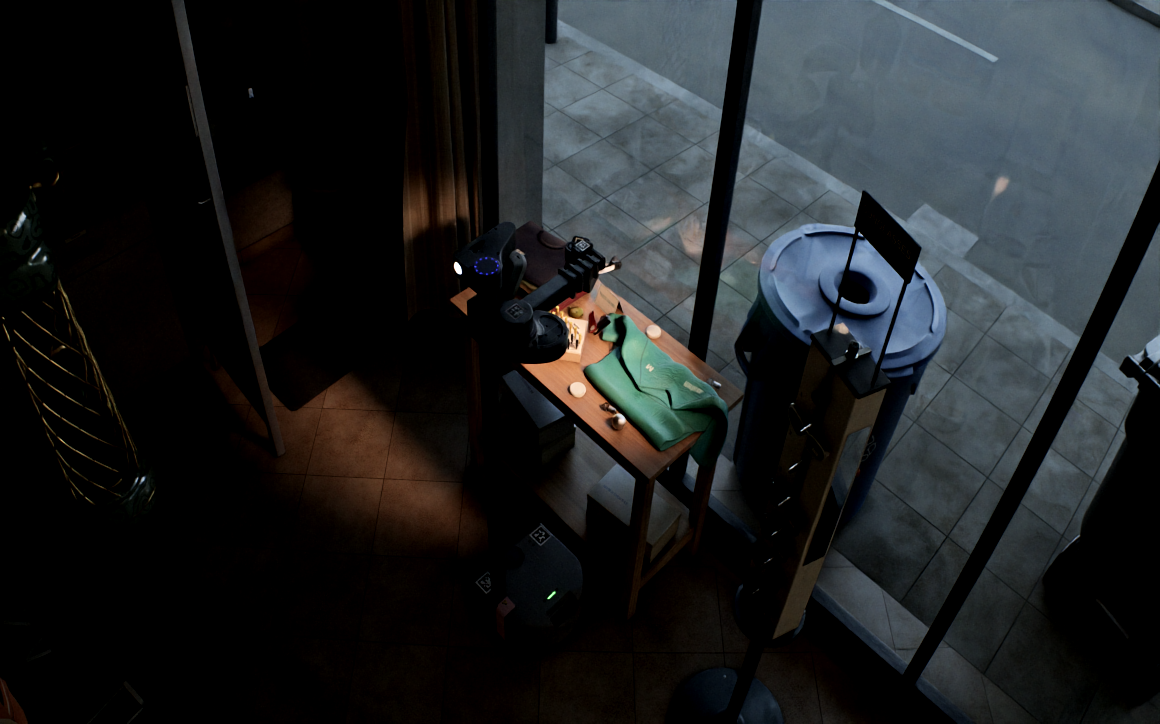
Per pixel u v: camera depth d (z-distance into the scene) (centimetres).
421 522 331.4
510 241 215.2
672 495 322.4
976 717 283.6
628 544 282.8
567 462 330.7
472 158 342.9
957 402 384.7
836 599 315.4
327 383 375.6
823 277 297.0
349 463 348.3
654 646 301.1
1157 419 251.3
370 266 429.4
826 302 290.6
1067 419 380.2
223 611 300.5
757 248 451.7
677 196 479.0
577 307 295.7
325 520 329.5
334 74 414.1
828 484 187.0
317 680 285.9
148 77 277.3
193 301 357.6
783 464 202.7
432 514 334.1
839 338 179.5
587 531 310.5
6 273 233.5
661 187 484.0
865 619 309.9
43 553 309.6
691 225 462.0
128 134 333.8
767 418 311.2
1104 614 303.6
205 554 315.7
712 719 280.0
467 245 211.3
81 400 280.2
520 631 288.1
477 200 354.7
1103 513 283.5
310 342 391.8
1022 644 302.7
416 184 342.9
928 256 456.0
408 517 332.6
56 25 301.2
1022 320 425.4
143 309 339.3
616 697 287.9
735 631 305.9
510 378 330.3
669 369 276.3
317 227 449.0
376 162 427.9
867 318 286.1
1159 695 286.6
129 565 309.7
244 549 318.5
